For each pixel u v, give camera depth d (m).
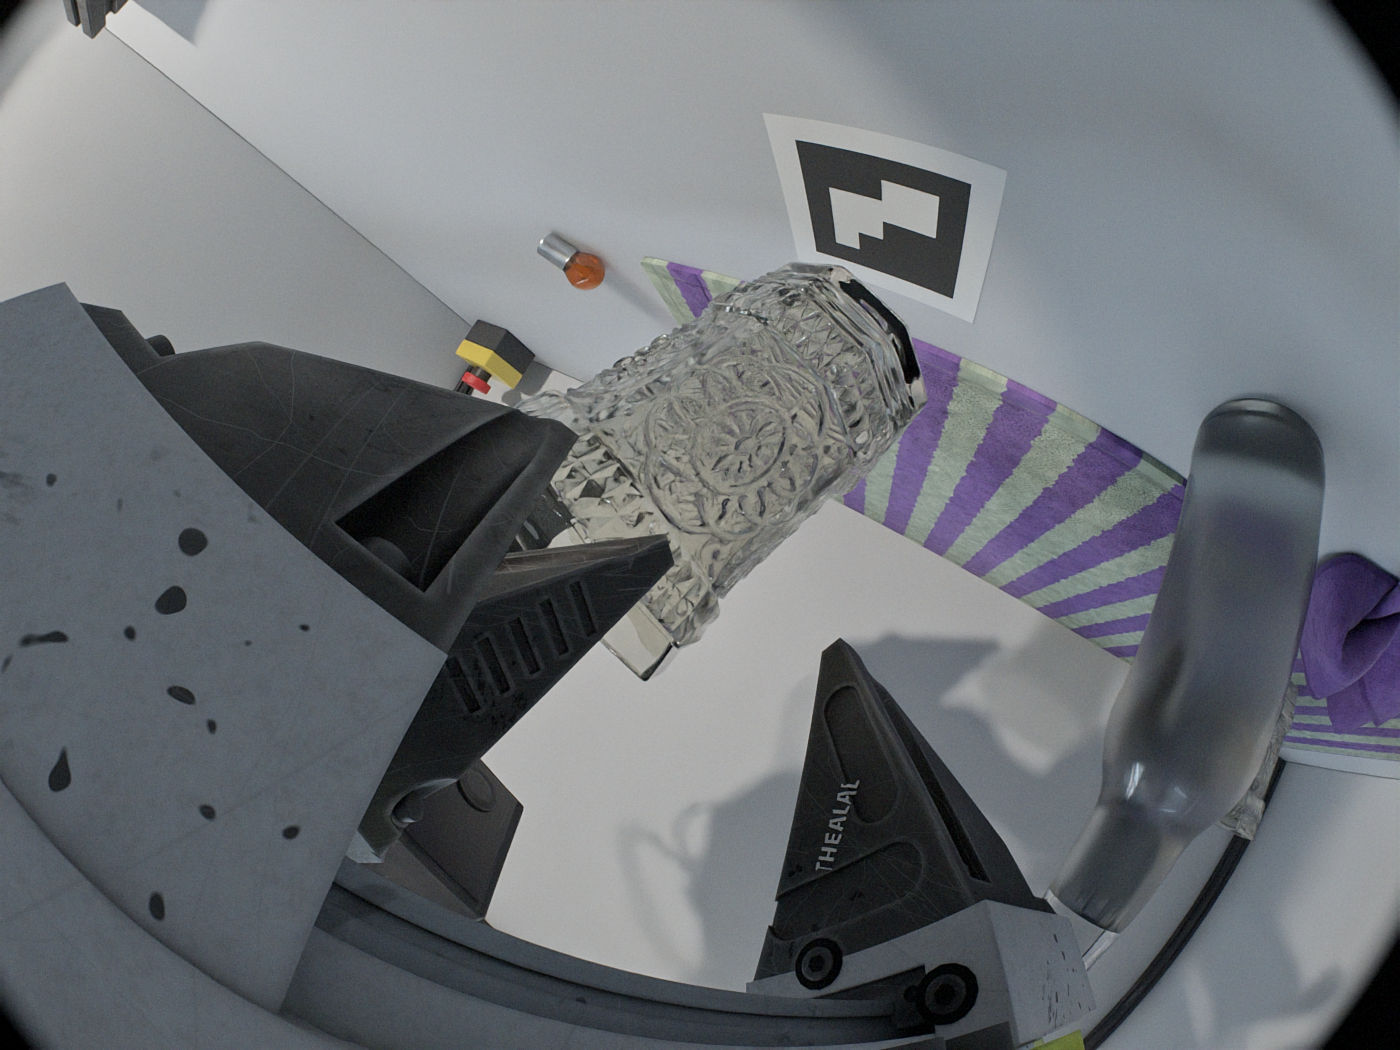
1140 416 0.135
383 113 0.201
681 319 0.304
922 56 0.077
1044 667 0.405
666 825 0.488
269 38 0.134
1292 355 0.061
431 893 0.112
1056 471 0.203
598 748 0.534
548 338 0.535
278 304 0.435
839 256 0.174
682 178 0.176
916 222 0.134
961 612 0.449
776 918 0.065
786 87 0.109
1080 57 0.051
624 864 0.489
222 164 0.291
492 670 0.077
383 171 0.282
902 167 0.116
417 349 0.633
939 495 0.327
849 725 0.083
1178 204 0.063
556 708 0.561
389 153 0.250
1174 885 0.270
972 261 0.134
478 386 0.618
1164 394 0.117
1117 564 0.232
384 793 0.065
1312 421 0.066
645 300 0.313
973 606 0.446
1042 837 0.357
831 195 0.145
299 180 0.367
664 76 0.124
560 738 0.551
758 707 0.492
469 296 0.527
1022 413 0.184
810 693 0.479
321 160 0.297
